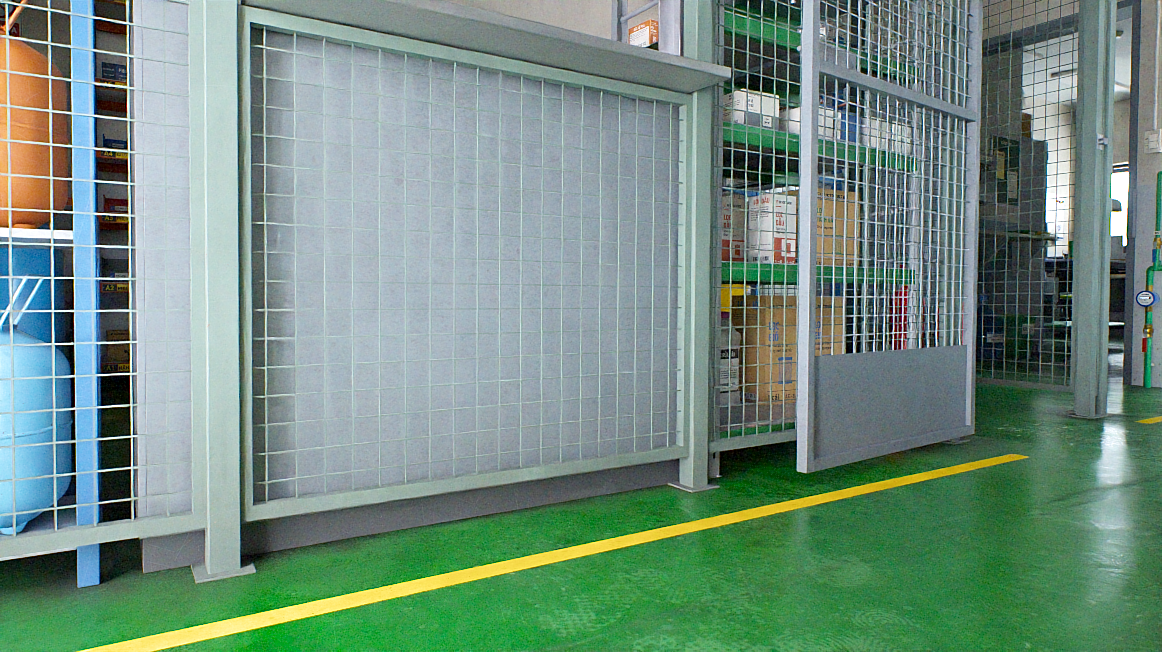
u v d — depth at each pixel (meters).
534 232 1.596
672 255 1.806
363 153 1.392
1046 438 2.446
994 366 5.014
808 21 1.775
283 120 1.314
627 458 1.678
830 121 2.123
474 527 1.474
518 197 1.573
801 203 1.796
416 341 1.458
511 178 1.562
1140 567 1.275
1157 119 3.880
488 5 5.145
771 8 2.511
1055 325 6.363
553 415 1.633
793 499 1.691
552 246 1.621
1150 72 3.904
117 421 2.666
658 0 1.856
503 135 1.550
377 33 1.346
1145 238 3.930
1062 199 9.602
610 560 1.294
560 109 1.623
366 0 1.208
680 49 1.790
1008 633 1.021
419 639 0.993
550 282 1.621
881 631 1.025
